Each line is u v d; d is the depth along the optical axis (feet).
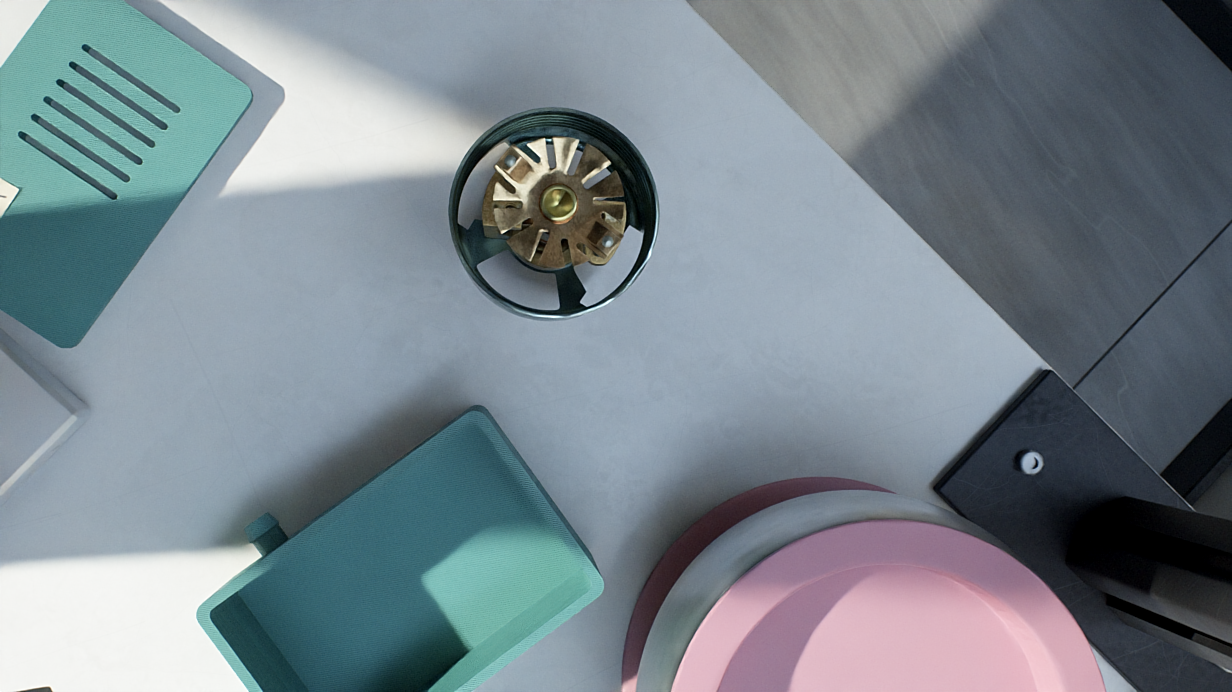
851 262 1.272
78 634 1.203
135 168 1.194
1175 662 1.274
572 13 1.251
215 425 1.216
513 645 1.119
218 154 1.220
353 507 1.103
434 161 1.237
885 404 1.273
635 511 1.250
